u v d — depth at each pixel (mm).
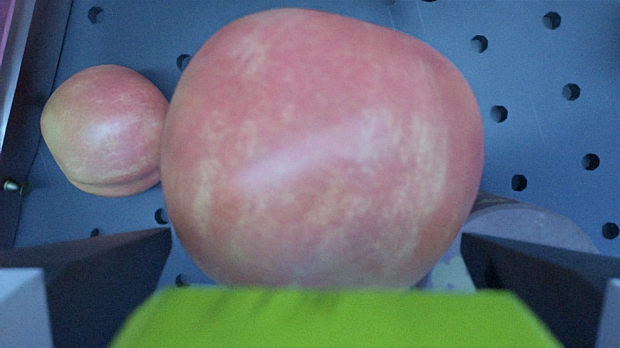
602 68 328
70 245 93
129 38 341
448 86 101
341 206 88
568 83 331
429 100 94
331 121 86
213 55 102
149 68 342
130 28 341
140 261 106
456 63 332
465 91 107
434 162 93
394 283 102
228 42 101
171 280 352
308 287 98
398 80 91
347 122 86
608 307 67
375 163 87
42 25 315
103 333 87
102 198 350
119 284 94
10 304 60
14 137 319
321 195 87
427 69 98
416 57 99
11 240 350
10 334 60
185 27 339
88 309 81
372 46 94
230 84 94
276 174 87
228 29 106
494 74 331
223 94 94
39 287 67
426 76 96
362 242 92
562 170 334
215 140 92
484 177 336
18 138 323
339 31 96
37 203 352
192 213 98
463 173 101
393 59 93
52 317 70
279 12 103
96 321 84
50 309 69
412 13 331
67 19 339
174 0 338
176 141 101
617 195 333
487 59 331
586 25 326
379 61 92
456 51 331
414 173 90
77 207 351
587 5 325
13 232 349
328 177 86
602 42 327
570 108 330
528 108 332
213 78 98
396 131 88
